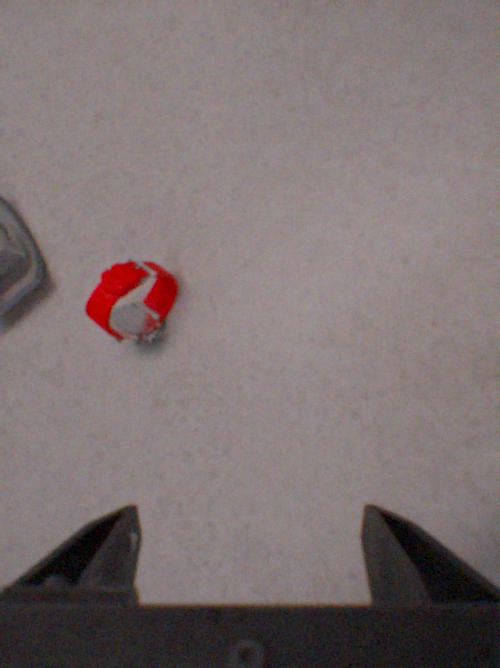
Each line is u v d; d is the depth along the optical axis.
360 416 0.341
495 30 0.333
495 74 0.331
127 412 0.405
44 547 0.421
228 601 0.361
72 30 0.463
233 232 0.387
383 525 0.120
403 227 0.343
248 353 0.373
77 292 0.433
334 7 0.375
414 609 0.066
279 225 0.374
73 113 0.453
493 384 0.315
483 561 0.307
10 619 0.065
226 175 0.393
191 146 0.407
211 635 0.063
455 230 0.331
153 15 0.432
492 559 0.306
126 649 0.061
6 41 0.492
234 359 0.377
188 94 0.413
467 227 0.328
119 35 0.443
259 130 0.387
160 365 0.398
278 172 0.378
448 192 0.335
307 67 0.378
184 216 0.403
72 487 0.416
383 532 0.116
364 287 0.348
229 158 0.394
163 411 0.393
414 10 0.354
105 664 0.060
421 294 0.335
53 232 0.448
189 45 0.417
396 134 0.350
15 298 0.422
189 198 0.403
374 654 0.060
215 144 0.399
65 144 0.453
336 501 0.341
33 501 0.429
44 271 0.448
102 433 0.411
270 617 0.065
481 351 0.319
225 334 0.381
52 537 0.419
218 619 0.065
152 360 0.401
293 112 0.379
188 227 0.401
